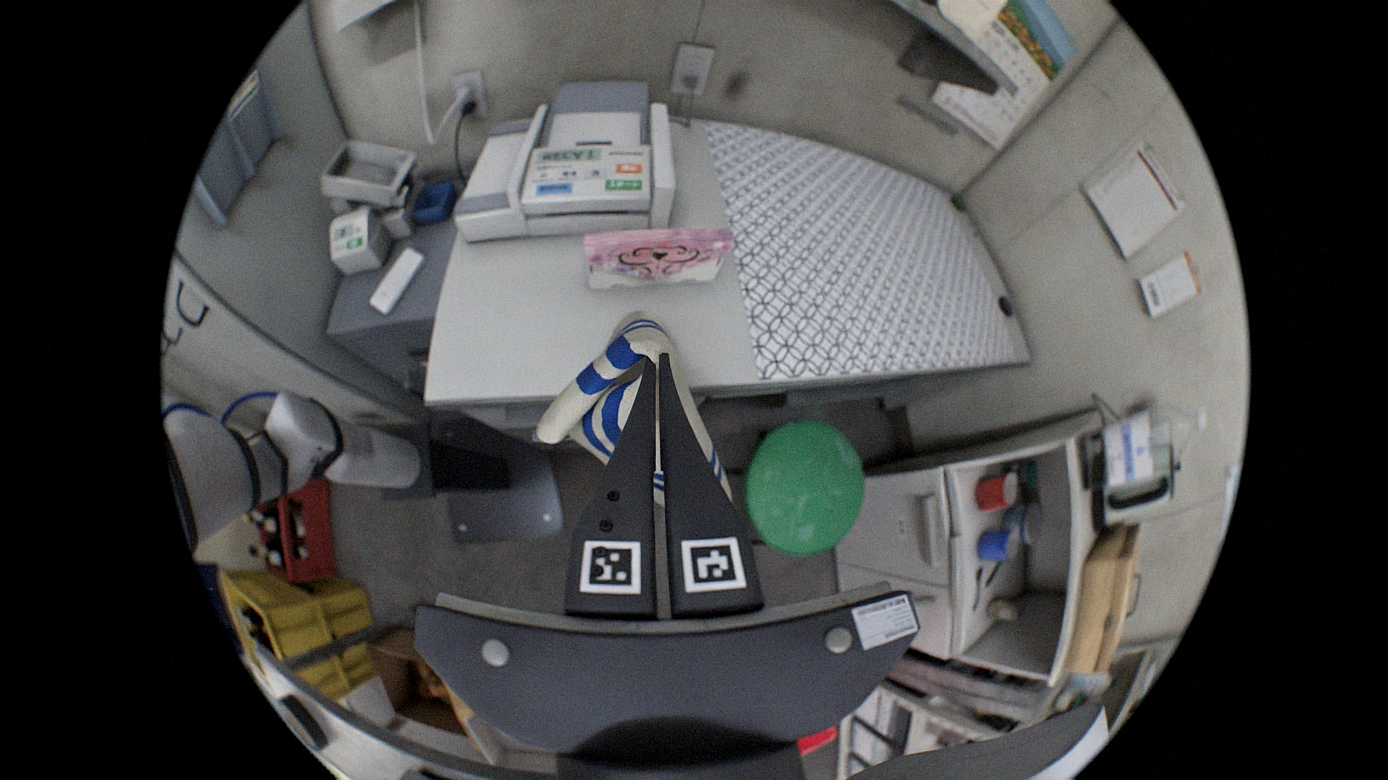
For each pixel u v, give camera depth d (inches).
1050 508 22.13
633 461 3.92
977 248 30.05
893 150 28.28
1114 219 12.35
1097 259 16.25
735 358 17.55
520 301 15.84
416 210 19.19
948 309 23.83
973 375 34.25
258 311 7.28
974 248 29.73
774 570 40.61
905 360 20.48
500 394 14.19
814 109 24.14
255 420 16.57
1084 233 17.16
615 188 15.44
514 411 16.01
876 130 25.92
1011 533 20.61
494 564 32.72
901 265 23.79
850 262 22.14
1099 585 7.91
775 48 18.14
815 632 2.10
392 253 19.04
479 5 9.43
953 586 21.44
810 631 2.11
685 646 2.00
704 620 2.52
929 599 23.73
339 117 10.32
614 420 7.73
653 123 17.21
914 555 27.46
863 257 22.74
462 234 15.17
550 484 37.67
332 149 11.23
